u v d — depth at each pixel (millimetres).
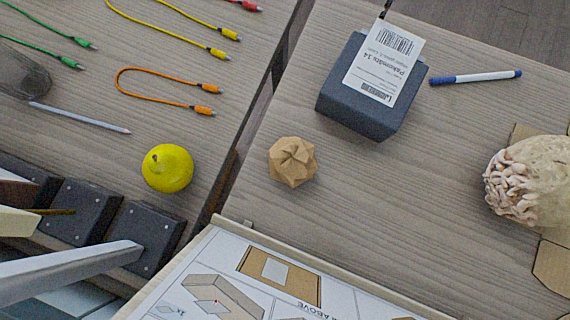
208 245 367
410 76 409
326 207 449
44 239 410
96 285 429
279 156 408
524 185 360
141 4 515
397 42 417
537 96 482
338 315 333
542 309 422
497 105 479
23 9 513
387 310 381
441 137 469
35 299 347
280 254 412
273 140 469
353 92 404
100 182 457
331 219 445
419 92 484
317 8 513
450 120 474
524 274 431
